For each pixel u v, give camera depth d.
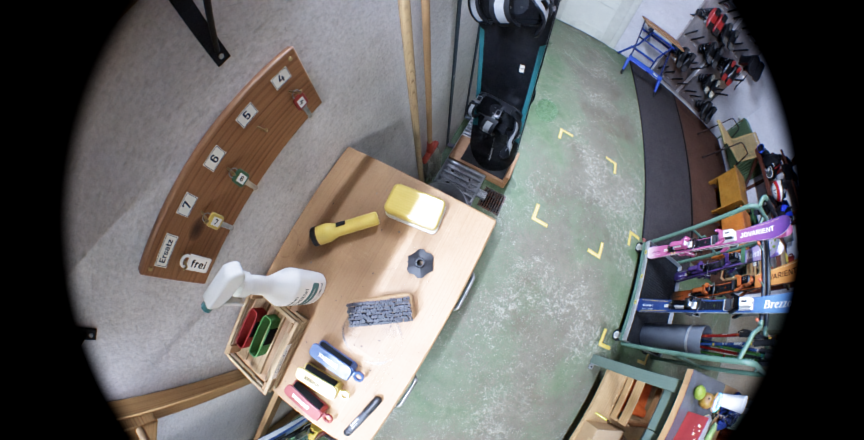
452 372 1.110
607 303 1.186
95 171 0.070
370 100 0.536
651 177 1.463
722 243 0.570
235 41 0.175
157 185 0.161
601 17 1.826
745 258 0.468
